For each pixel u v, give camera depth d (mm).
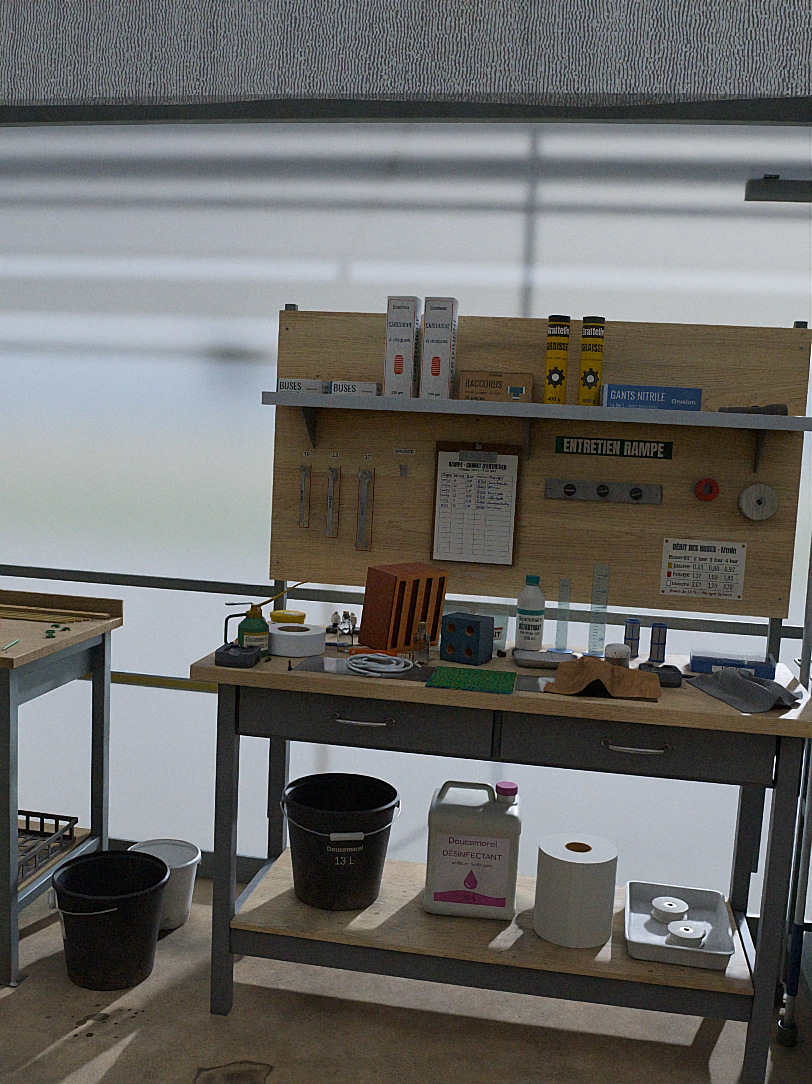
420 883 2748
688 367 2660
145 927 2598
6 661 2468
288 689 2334
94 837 3047
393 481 2822
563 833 2591
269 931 2463
